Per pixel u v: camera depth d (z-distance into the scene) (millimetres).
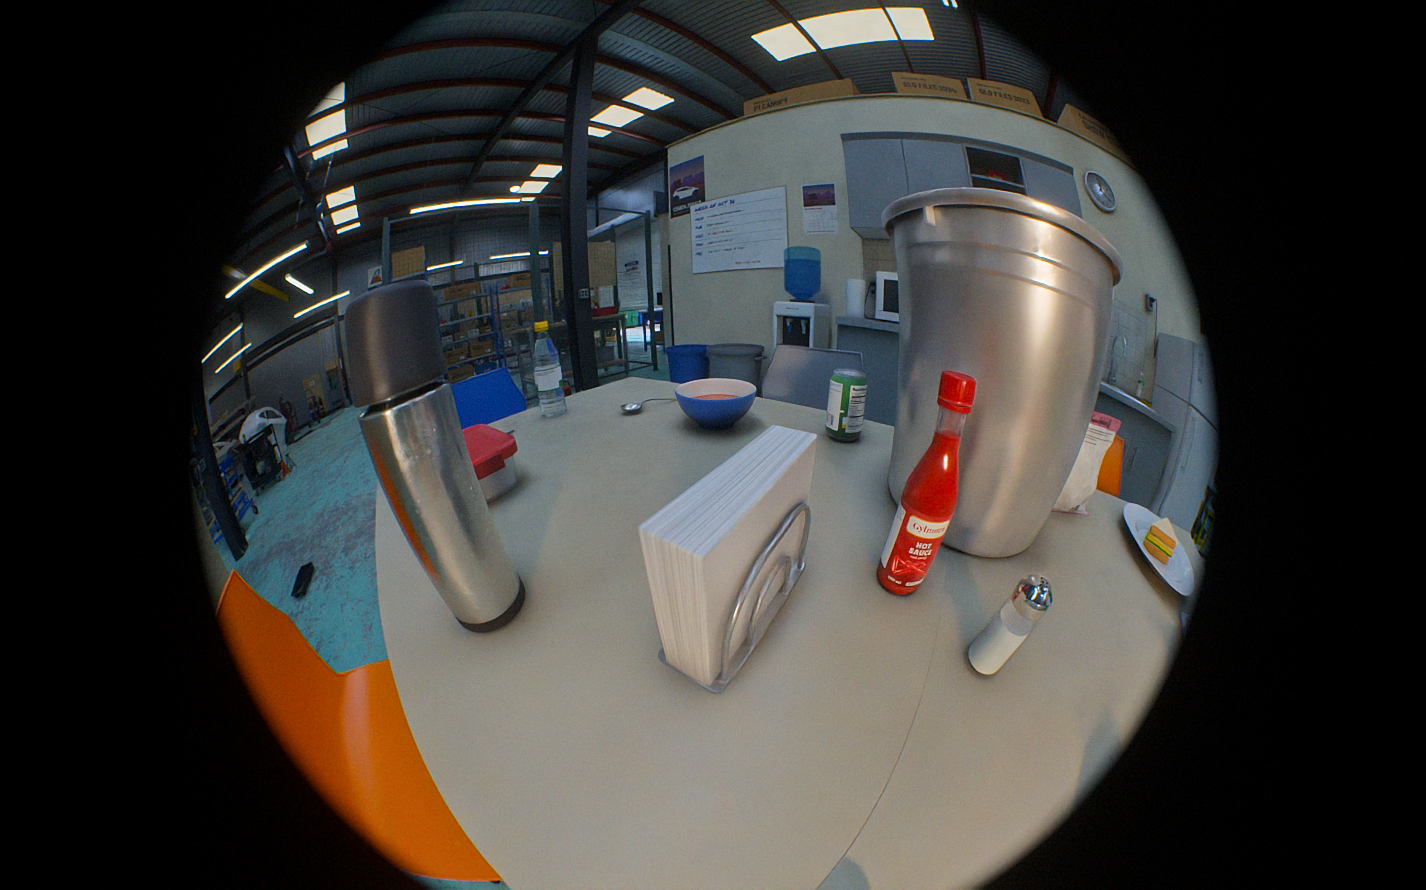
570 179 2579
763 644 209
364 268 5482
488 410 1100
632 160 7688
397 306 111
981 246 151
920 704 138
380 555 255
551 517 356
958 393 164
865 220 1471
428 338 139
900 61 1720
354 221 3595
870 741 125
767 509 172
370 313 99
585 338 3486
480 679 161
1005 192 103
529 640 204
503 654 187
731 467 189
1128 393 690
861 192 1396
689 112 4753
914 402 282
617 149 6632
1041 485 182
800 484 219
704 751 136
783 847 71
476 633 199
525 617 224
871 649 190
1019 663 129
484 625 196
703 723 154
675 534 137
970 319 188
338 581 844
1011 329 159
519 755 116
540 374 639
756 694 172
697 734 147
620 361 4393
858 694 159
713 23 1668
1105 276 77
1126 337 594
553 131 4803
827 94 1375
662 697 172
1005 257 138
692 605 142
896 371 1529
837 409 502
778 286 2359
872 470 431
